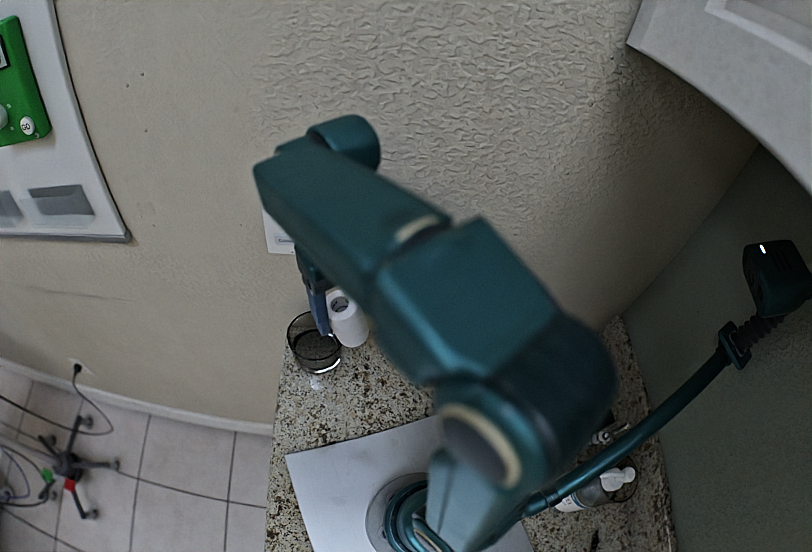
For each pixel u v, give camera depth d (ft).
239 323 2.057
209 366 2.603
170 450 3.790
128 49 0.734
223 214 1.366
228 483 3.736
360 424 1.739
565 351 0.361
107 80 0.797
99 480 3.173
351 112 1.050
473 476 0.391
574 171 1.223
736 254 1.160
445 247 0.414
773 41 0.271
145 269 1.622
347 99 1.011
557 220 1.432
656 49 0.593
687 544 1.056
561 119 1.049
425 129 1.108
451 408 0.379
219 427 4.143
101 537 2.684
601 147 1.123
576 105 0.999
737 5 0.326
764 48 0.294
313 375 1.864
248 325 2.075
